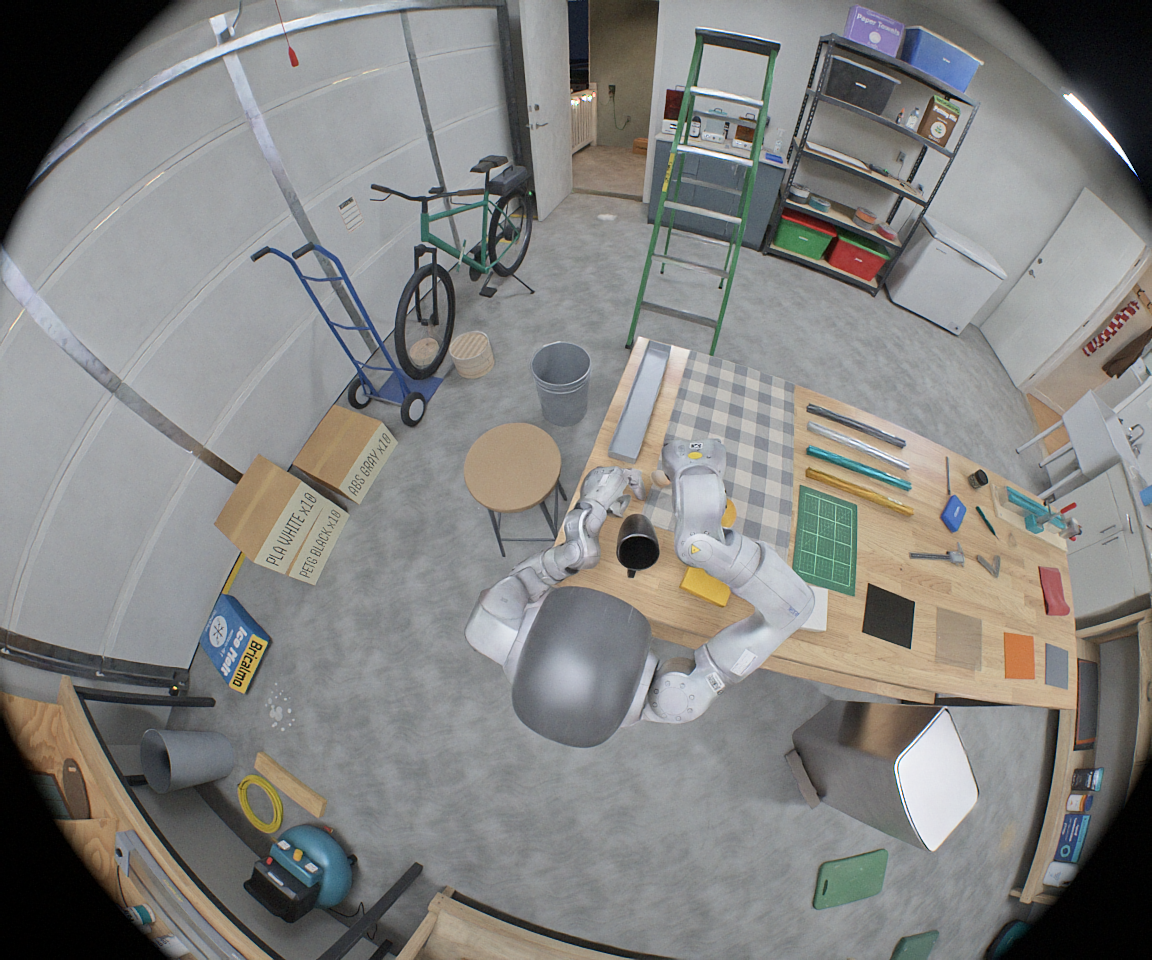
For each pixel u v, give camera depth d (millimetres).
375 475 1817
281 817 989
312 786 1104
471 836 1073
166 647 1129
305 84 928
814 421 901
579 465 1848
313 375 1837
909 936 601
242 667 1238
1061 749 772
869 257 2442
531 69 1862
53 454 539
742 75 1928
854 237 2454
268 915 597
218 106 647
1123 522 818
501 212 2028
